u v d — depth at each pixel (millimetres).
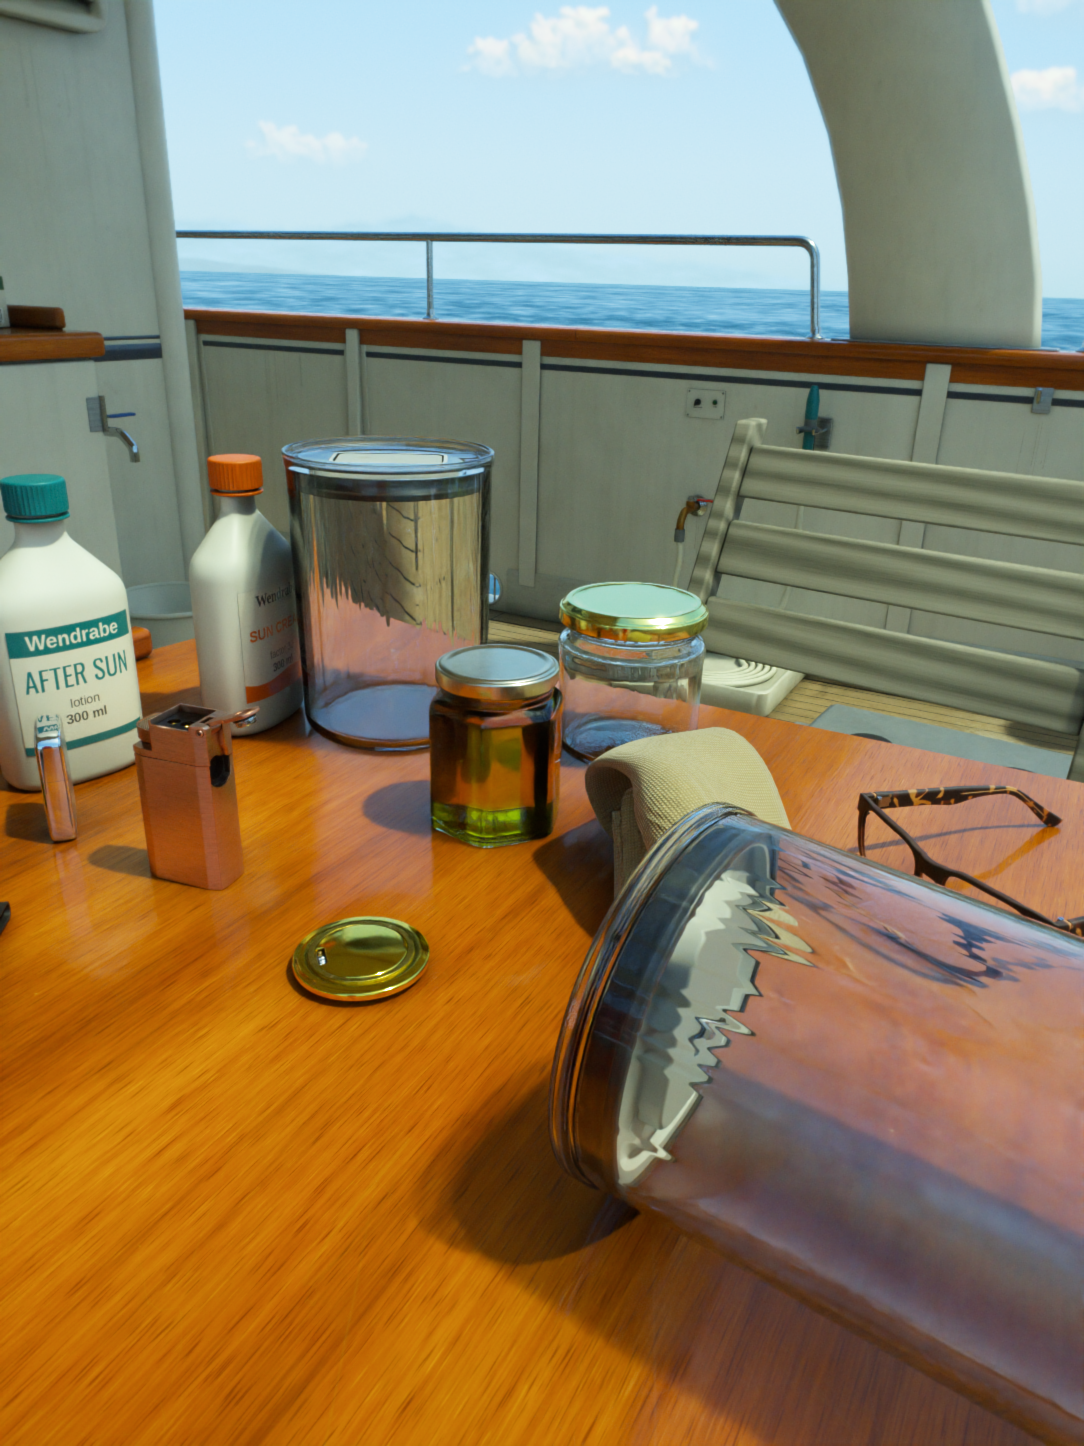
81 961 430
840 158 2507
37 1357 273
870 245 2592
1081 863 528
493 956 441
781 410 2849
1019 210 2406
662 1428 261
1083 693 996
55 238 2284
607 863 514
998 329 2562
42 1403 262
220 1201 321
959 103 2332
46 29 2172
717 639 1190
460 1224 315
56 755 500
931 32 2273
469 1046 389
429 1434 258
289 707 666
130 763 596
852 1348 282
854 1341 284
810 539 1151
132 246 2457
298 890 484
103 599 556
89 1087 364
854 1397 270
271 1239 309
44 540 539
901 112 2393
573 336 3034
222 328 3633
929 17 2258
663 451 3043
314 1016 402
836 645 1121
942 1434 261
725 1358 278
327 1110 357
